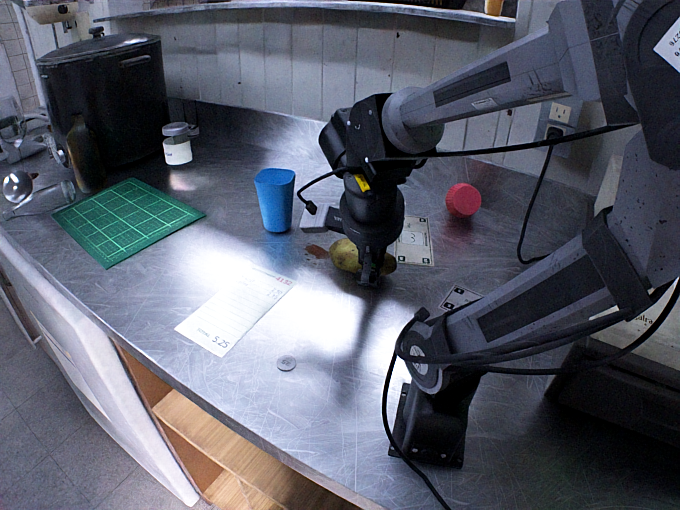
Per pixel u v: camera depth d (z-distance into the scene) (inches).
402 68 30.07
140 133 36.27
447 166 31.75
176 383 17.95
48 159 39.84
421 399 13.76
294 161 38.20
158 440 32.77
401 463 14.79
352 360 19.10
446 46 27.38
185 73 42.39
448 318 11.63
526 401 17.11
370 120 13.19
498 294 9.96
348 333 20.54
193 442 27.61
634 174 5.45
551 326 8.46
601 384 14.49
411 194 33.34
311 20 31.67
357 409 16.87
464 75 9.17
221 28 36.69
